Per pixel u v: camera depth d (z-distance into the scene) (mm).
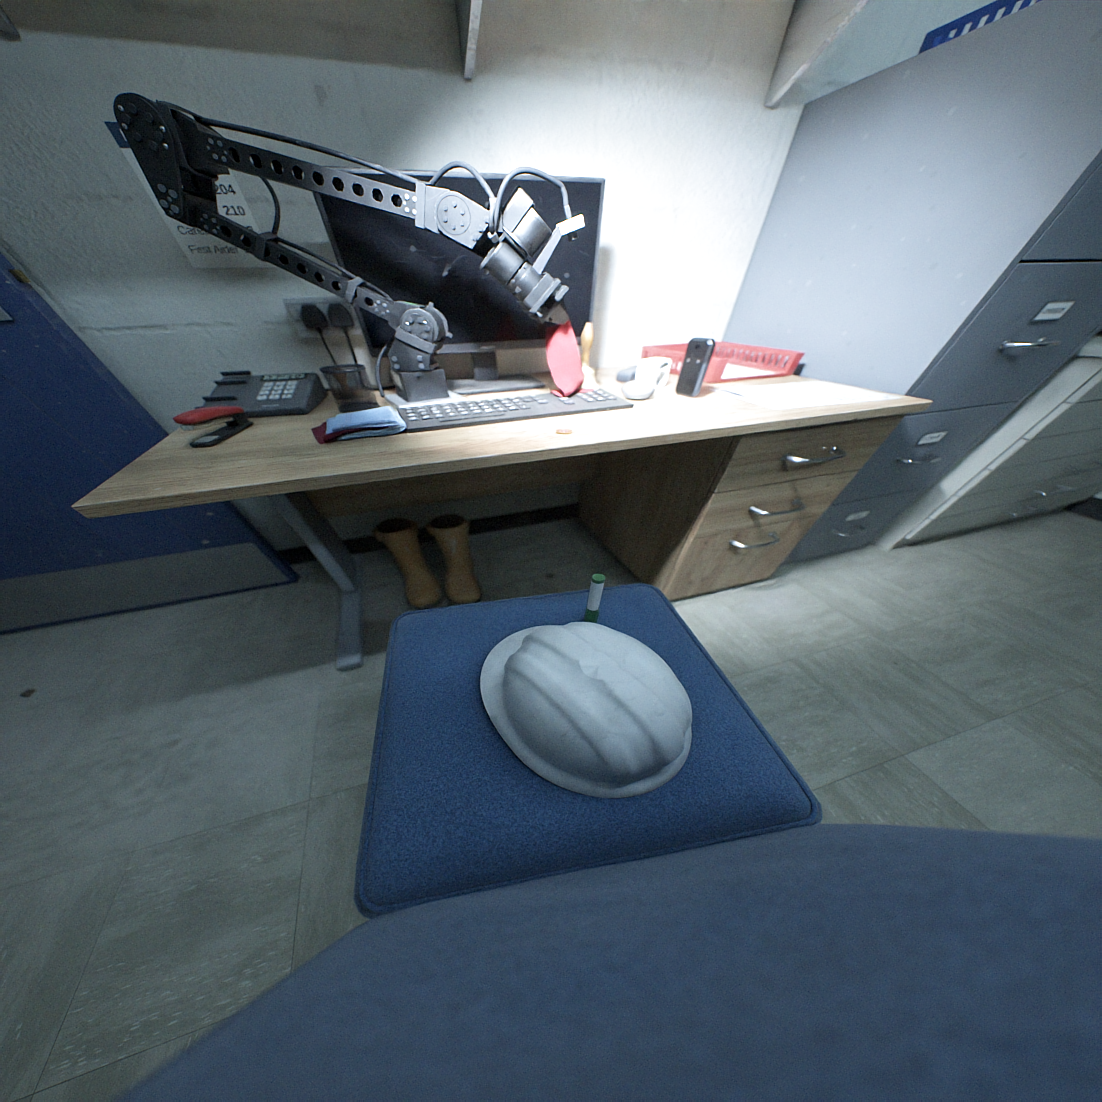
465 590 1157
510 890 278
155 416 900
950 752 780
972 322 681
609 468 1176
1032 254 604
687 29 667
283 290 788
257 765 791
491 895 265
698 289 1021
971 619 1084
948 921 121
